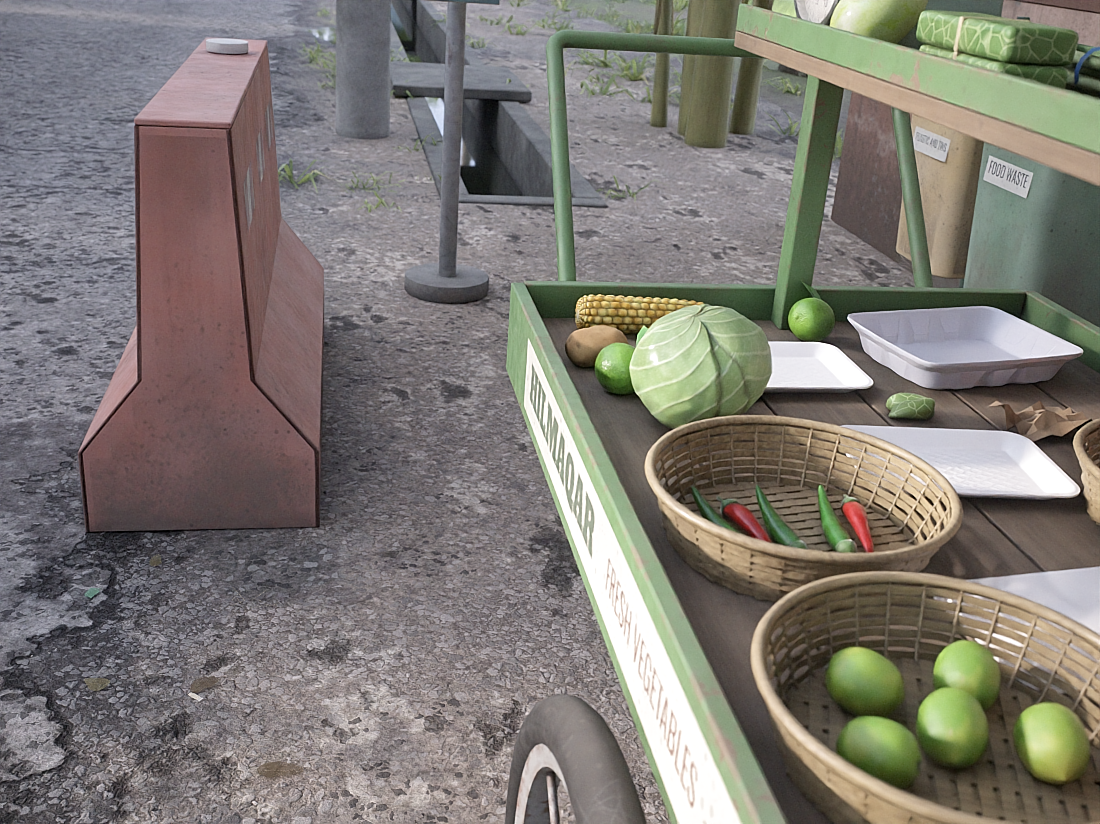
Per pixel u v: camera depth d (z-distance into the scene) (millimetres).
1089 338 1476
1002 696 810
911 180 1756
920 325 1507
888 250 4353
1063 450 1225
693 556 939
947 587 838
